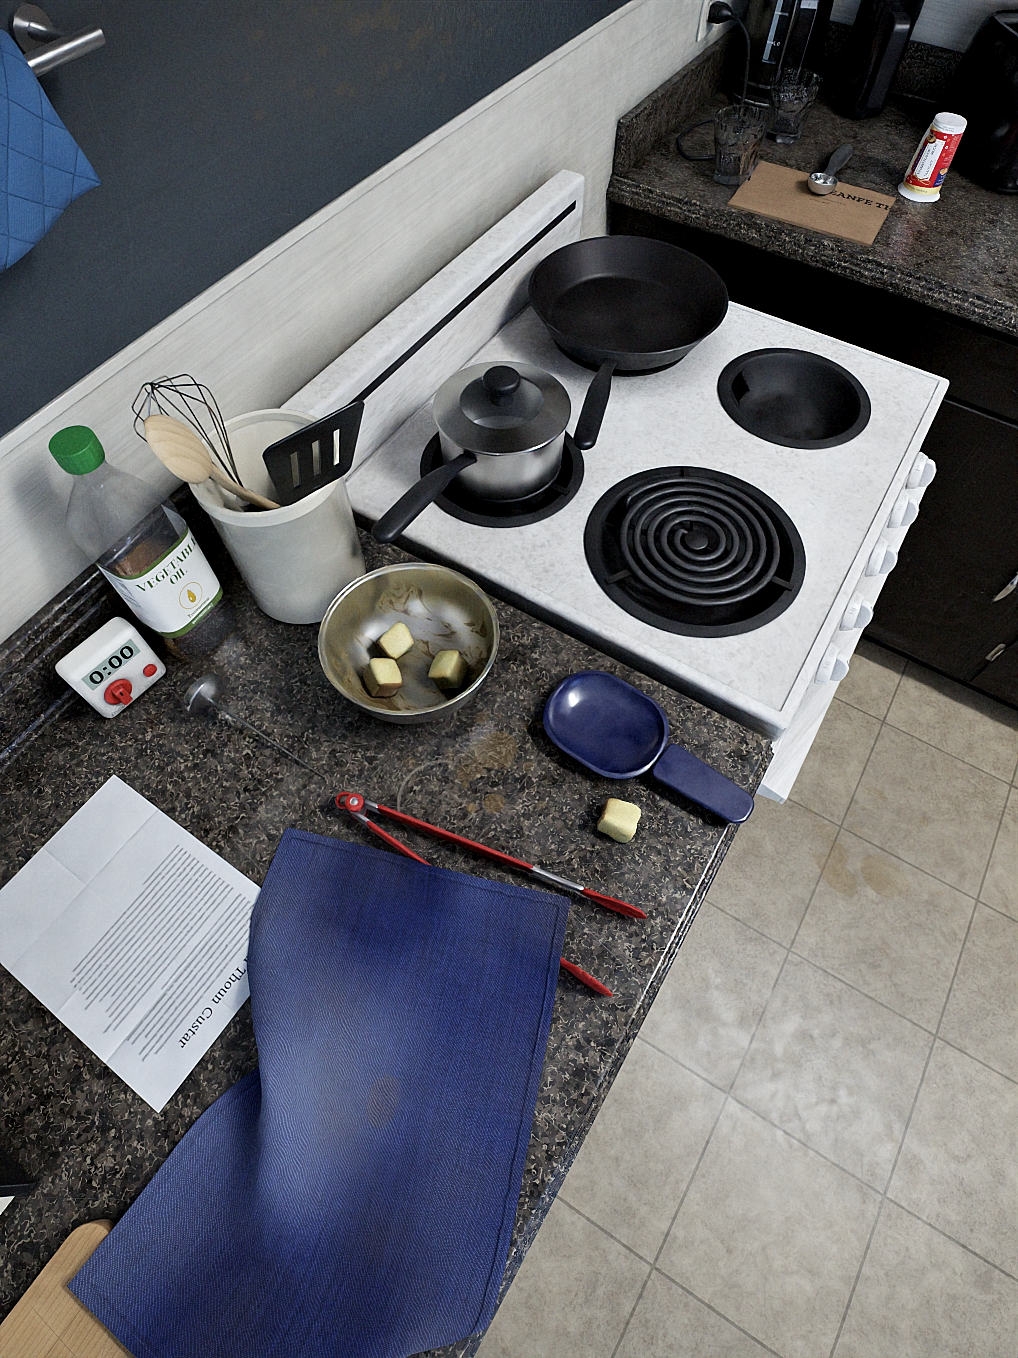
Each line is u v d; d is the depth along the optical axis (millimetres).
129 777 661
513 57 850
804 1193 1240
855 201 1158
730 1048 1357
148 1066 541
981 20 1237
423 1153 513
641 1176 1255
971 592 1448
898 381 939
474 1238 488
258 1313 461
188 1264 473
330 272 767
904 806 1597
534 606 769
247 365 731
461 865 620
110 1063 542
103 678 648
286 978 556
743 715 707
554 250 1026
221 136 586
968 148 1189
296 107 633
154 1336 441
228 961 580
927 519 1381
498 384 744
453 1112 526
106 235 546
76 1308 453
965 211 1154
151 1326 444
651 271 1015
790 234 1121
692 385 934
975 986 1407
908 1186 1242
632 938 590
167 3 500
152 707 697
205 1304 459
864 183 1196
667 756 649
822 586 770
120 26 482
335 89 659
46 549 632
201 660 724
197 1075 539
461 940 583
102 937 589
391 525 678
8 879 614
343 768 665
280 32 585
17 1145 515
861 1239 1205
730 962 1435
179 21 513
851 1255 1194
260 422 666
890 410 911
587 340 954
